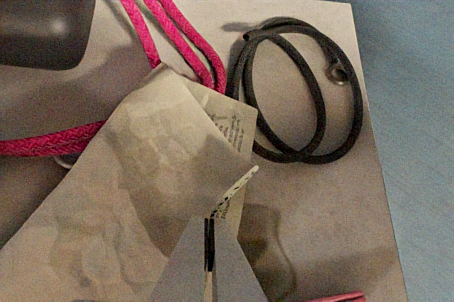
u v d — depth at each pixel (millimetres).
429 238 579
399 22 435
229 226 247
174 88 290
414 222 578
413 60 449
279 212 307
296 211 309
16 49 311
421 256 608
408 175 539
